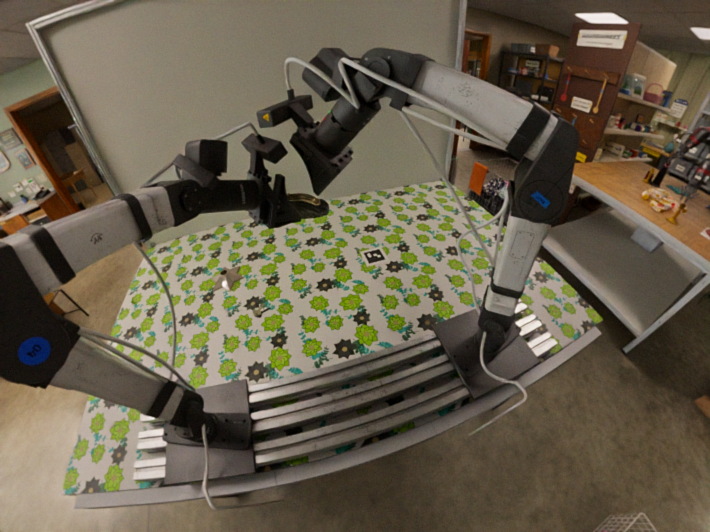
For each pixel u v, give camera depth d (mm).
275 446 394
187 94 666
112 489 315
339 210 1059
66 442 959
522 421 1129
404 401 455
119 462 357
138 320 656
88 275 2211
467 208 1040
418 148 1095
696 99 2025
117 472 342
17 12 733
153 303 710
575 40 1446
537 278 721
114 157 683
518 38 3059
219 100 721
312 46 701
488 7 2503
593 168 1604
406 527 827
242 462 363
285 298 716
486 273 752
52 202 2253
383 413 440
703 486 625
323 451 416
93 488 308
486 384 457
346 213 1039
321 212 498
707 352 1138
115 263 2347
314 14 629
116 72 525
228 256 872
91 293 1985
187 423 317
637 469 792
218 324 651
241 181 406
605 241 1888
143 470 334
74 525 663
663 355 1216
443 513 856
